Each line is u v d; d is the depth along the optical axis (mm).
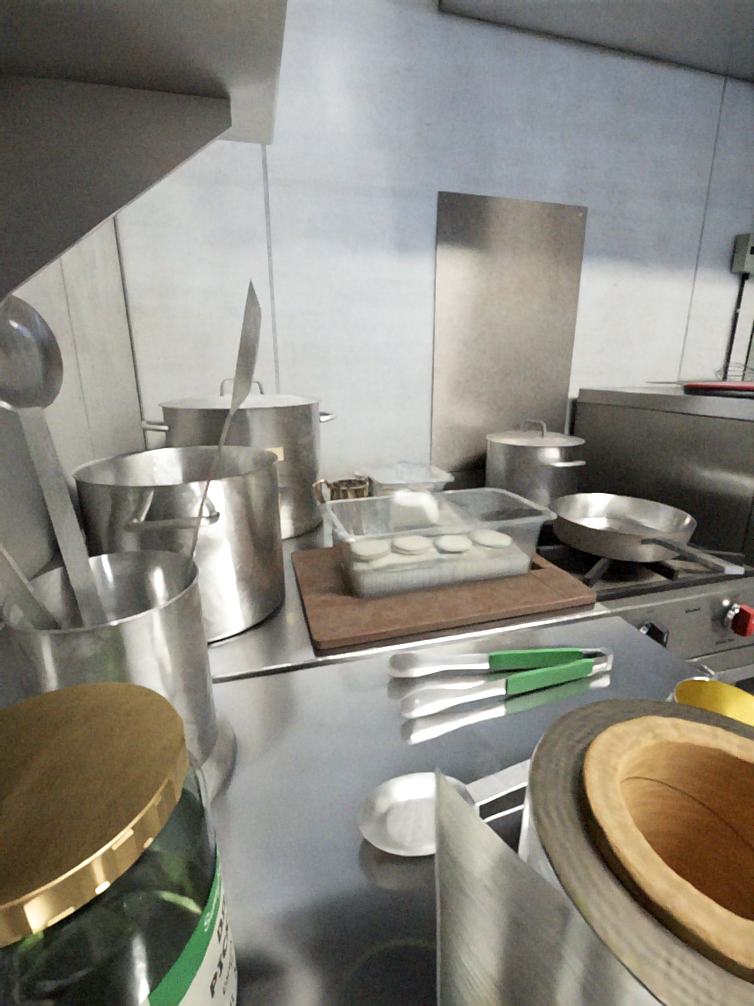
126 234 935
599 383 1329
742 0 922
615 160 1161
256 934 260
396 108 1001
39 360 356
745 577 792
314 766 374
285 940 258
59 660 271
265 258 1015
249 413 773
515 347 1223
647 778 150
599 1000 100
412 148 1031
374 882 288
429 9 965
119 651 280
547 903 111
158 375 1022
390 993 235
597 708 166
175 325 1004
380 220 1056
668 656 513
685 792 151
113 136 277
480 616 580
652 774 150
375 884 287
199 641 337
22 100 261
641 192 1203
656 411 1032
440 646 536
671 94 1152
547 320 1226
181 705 319
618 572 845
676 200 1236
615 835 114
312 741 399
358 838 316
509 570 676
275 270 1027
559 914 108
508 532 951
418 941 257
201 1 208
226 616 541
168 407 788
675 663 501
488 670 492
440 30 981
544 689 462
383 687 467
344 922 266
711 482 917
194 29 226
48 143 270
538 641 544
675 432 989
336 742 398
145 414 1036
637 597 716
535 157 1107
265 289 1032
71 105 268
